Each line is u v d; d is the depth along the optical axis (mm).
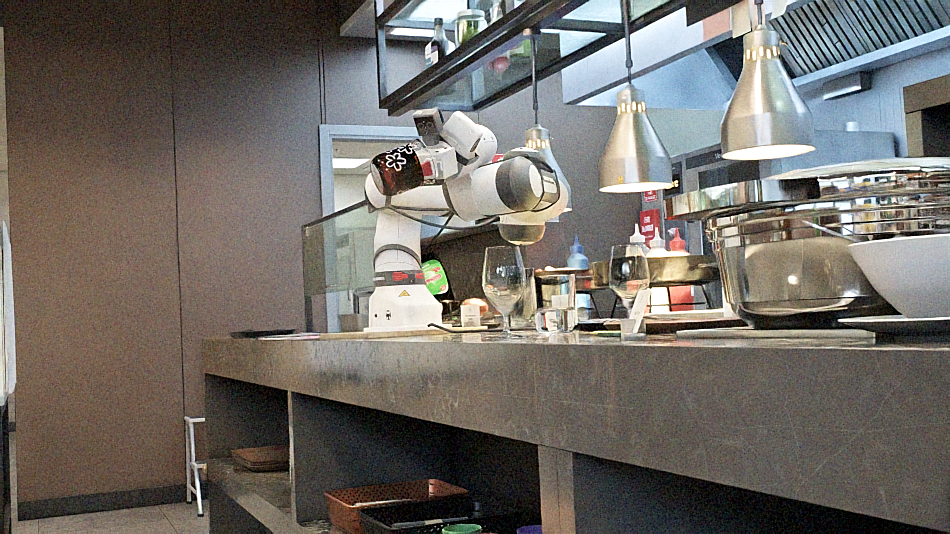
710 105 5900
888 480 773
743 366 927
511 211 1915
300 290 6073
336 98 6232
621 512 1258
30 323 5490
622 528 1257
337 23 6263
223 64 5976
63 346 5547
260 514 3010
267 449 3920
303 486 2601
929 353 734
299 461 2600
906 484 757
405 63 6422
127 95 5755
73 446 5537
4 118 8140
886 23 4753
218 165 5929
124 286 5687
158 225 5778
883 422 776
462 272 3787
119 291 5675
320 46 6212
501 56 6689
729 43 5710
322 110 6193
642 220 6965
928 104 1478
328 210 6157
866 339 938
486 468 2576
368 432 2676
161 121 5819
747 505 1332
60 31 5637
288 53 6131
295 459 2597
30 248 5512
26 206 5517
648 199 6954
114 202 5693
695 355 994
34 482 5452
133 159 5747
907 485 756
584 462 1242
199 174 5884
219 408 3956
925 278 819
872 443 787
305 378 2453
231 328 5902
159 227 5779
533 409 1324
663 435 1049
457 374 1561
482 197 1898
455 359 1567
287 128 6101
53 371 5520
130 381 5670
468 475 2686
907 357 753
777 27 5272
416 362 1729
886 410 773
